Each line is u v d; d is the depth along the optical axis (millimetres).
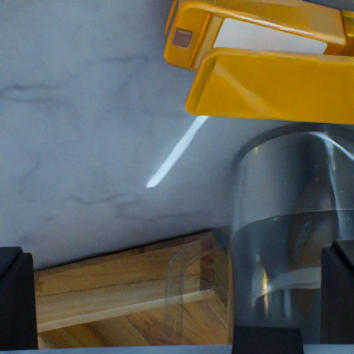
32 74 399
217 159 446
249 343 66
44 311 508
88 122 425
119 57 388
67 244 518
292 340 67
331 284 132
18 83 404
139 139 435
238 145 436
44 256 530
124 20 370
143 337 594
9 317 121
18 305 128
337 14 355
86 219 496
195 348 68
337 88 342
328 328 136
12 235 512
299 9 349
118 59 389
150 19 369
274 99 339
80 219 496
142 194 474
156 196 475
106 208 486
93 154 446
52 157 449
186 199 476
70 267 526
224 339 591
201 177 459
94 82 402
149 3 361
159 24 371
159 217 491
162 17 367
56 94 409
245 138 431
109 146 440
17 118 425
